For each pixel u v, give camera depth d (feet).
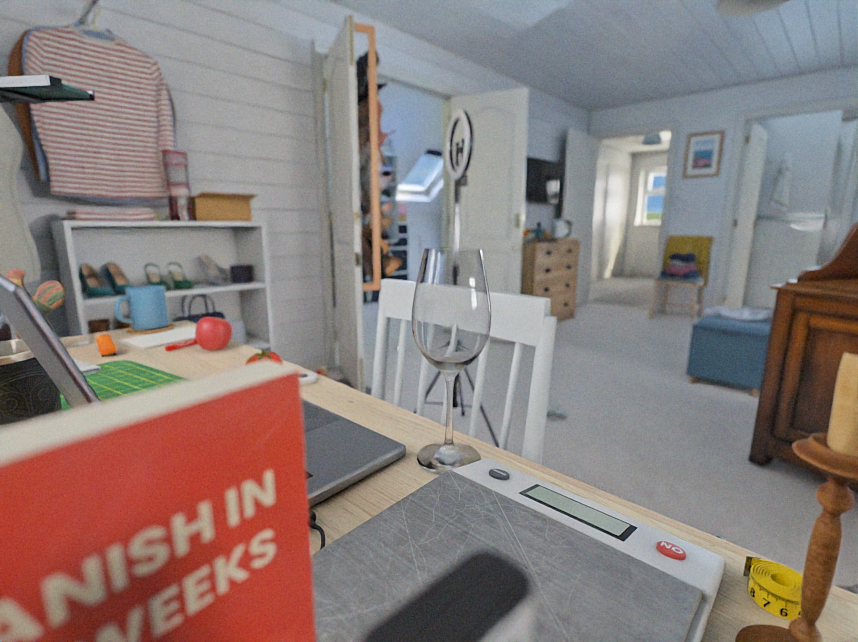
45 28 5.524
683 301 16.206
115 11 6.457
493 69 12.794
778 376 5.791
